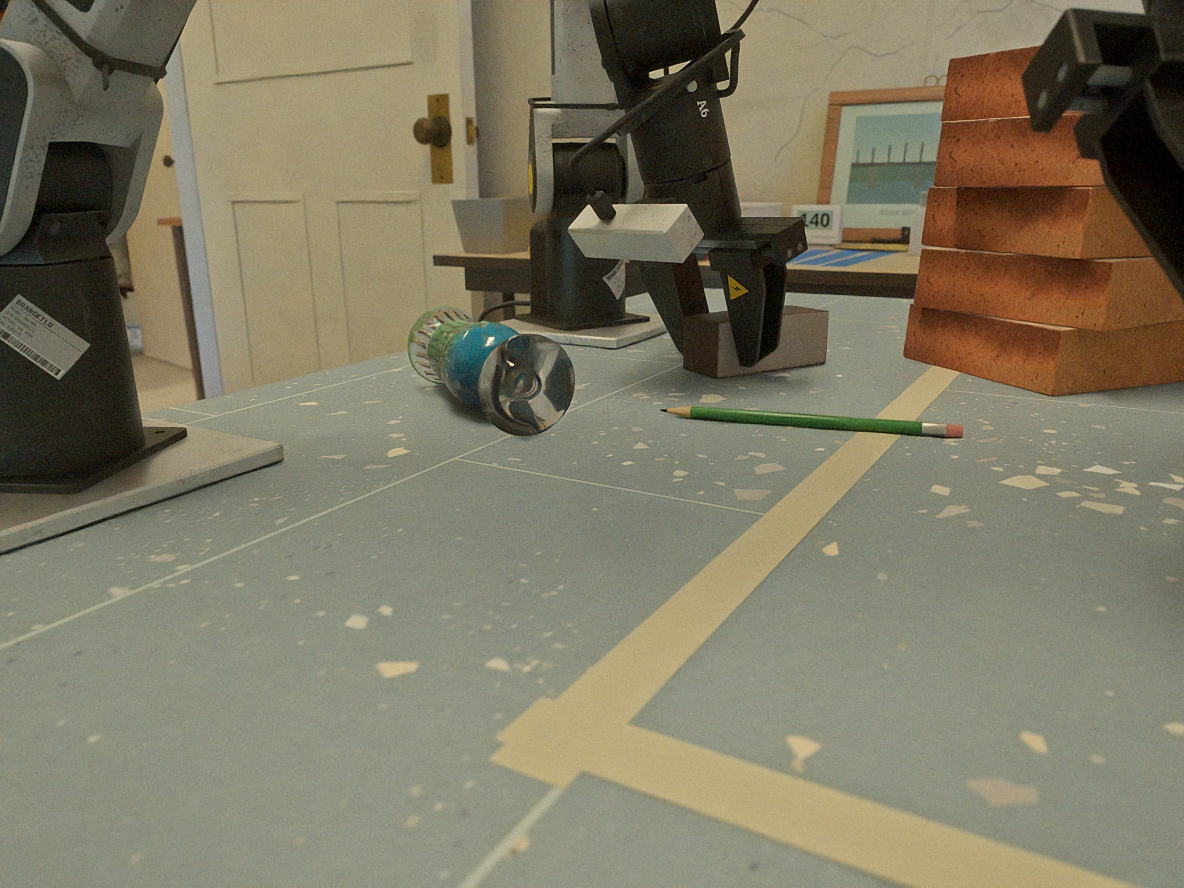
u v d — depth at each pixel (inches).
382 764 8.17
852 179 66.60
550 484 15.68
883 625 10.60
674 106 20.68
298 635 10.53
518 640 10.35
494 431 19.06
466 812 7.53
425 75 73.70
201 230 96.52
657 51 20.34
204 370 102.76
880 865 6.88
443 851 7.10
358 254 82.66
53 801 7.73
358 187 80.68
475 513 14.34
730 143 73.31
